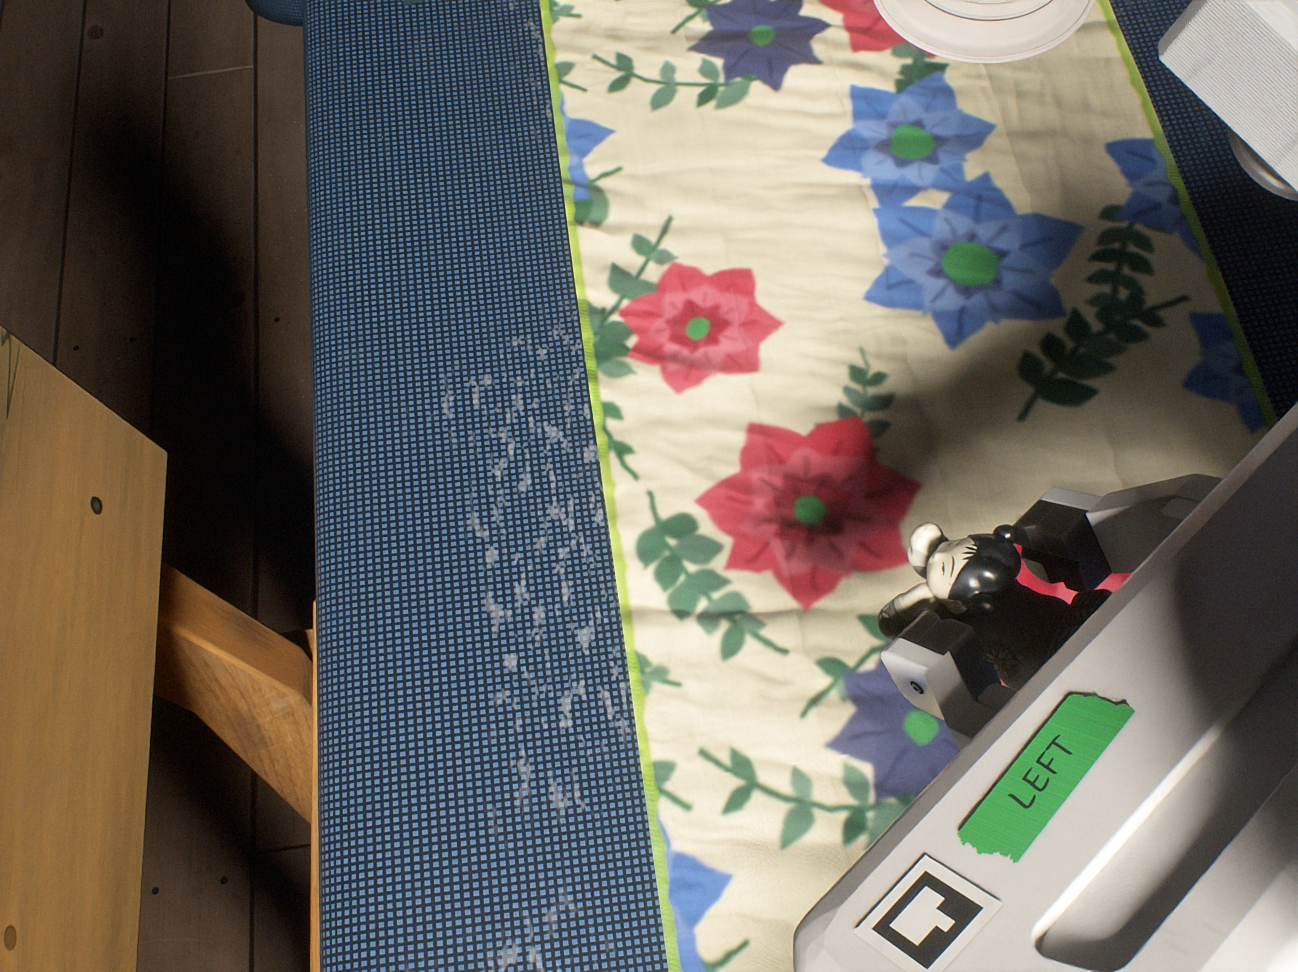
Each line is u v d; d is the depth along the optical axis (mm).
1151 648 239
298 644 818
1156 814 214
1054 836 217
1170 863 206
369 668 442
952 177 520
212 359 1438
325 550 463
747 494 464
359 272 515
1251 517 253
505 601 451
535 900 407
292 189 1537
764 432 474
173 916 1175
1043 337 485
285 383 1418
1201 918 192
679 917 402
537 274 513
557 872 410
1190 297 488
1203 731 219
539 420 483
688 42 560
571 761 426
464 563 458
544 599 451
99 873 512
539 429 482
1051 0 542
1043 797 224
